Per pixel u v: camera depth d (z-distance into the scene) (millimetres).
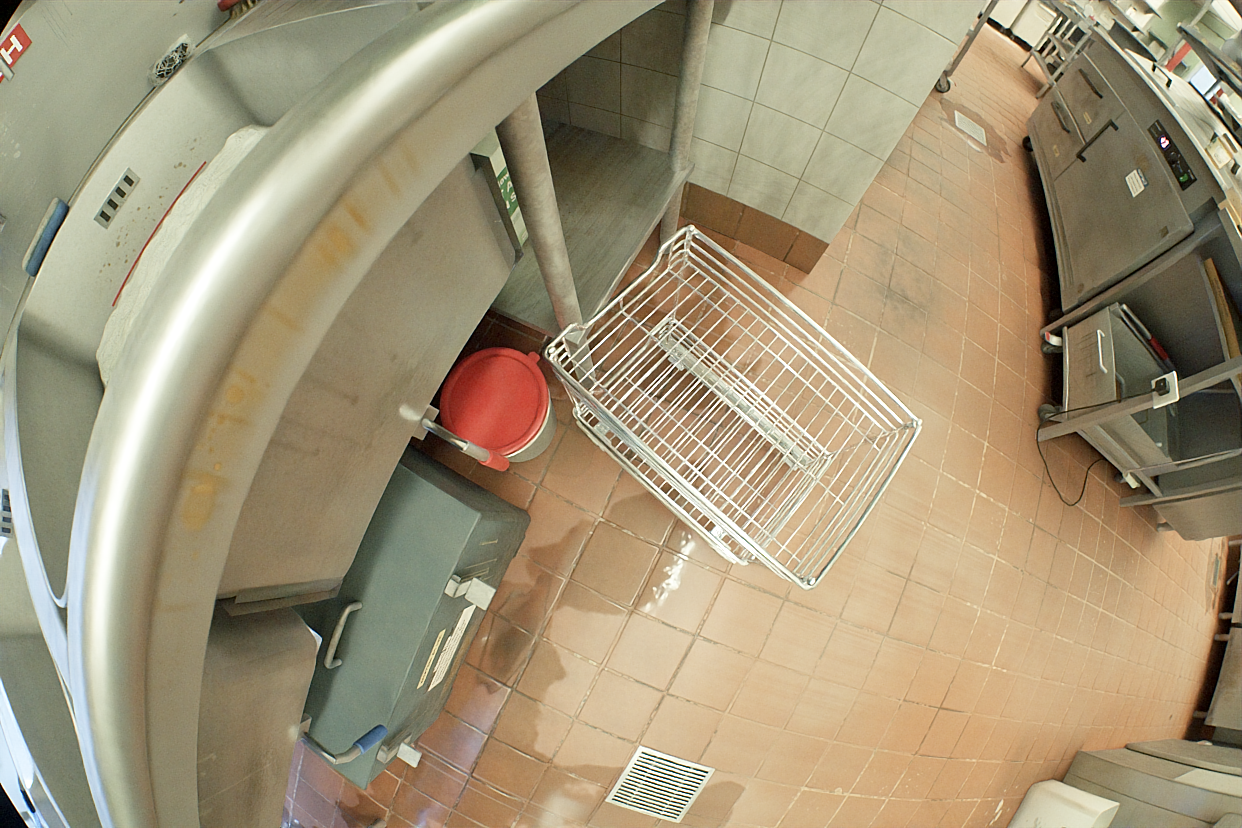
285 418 201
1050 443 1040
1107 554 947
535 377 777
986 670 840
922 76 470
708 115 771
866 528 940
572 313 623
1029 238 1293
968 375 1075
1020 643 862
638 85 756
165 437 78
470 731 751
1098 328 852
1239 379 339
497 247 365
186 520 94
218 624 197
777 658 849
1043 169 1245
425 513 548
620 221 750
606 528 909
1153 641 838
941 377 1064
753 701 818
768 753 780
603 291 708
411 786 681
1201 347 633
